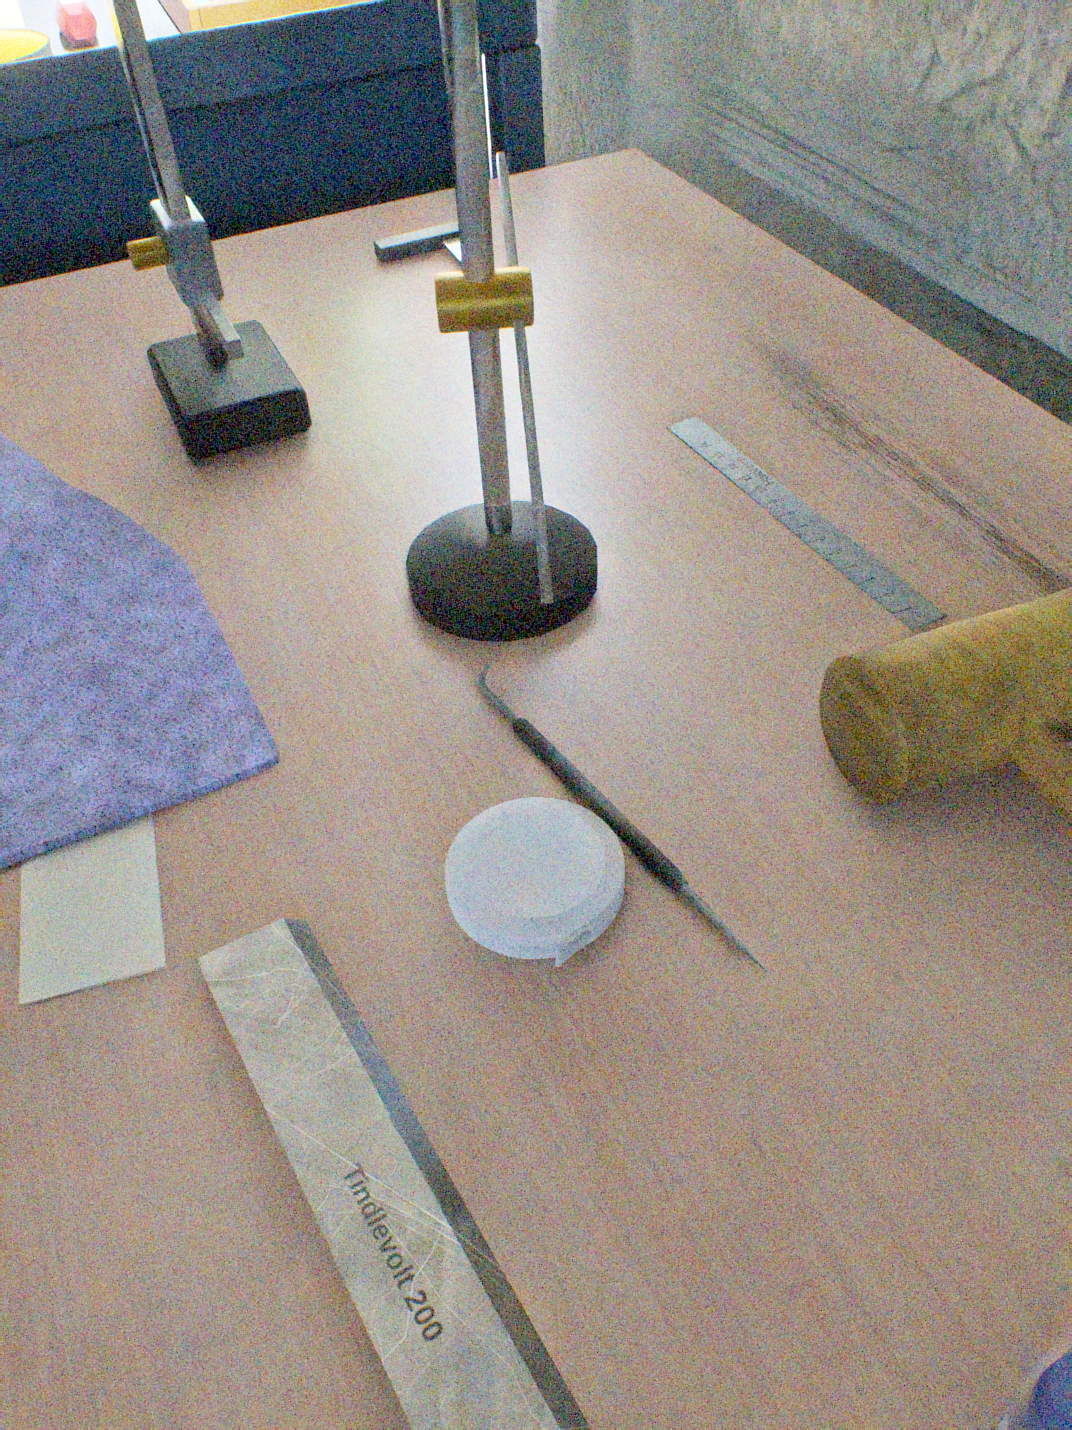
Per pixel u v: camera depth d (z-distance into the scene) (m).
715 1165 0.277
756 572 0.435
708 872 0.338
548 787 0.364
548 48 0.942
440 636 0.418
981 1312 0.251
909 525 0.451
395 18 0.702
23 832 0.355
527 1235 0.268
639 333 0.572
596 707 0.388
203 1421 0.244
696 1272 0.260
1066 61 0.507
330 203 0.786
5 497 0.455
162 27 0.797
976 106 0.561
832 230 0.691
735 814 0.353
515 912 0.316
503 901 0.318
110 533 0.447
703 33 0.743
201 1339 0.255
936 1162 0.275
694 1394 0.243
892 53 0.599
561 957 0.313
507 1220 0.270
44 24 0.818
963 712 0.325
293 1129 0.283
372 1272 0.259
